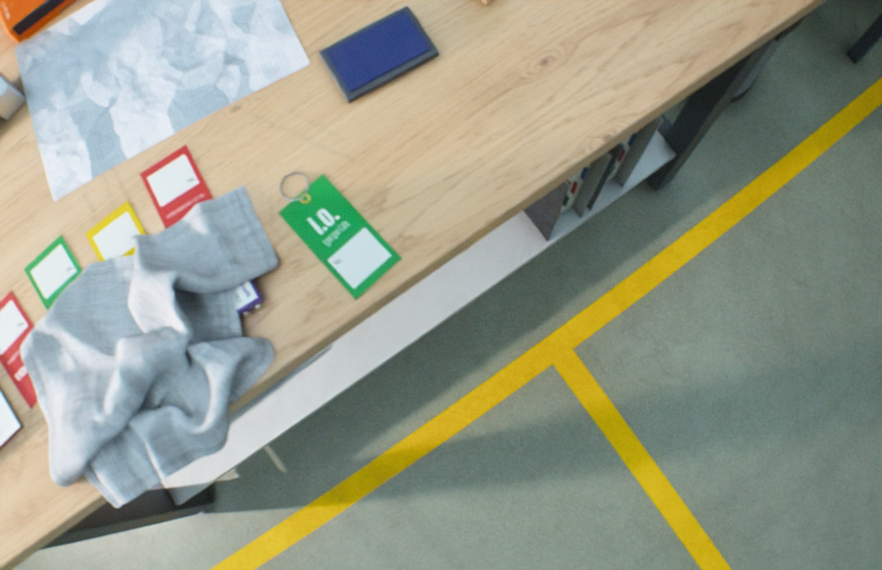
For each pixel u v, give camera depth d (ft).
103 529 3.296
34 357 2.160
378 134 2.337
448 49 2.396
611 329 5.164
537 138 2.326
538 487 4.950
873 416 4.987
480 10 2.426
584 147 2.318
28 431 2.154
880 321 5.134
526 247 4.544
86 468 2.125
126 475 2.097
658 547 4.843
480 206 2.283
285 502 4.949
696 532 4.855
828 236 5.278
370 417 5.066
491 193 2.291
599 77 2.368
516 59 2.385
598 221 5.326
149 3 2.464
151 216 2.296
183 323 2.060
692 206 5.340
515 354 5.140
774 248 5.265
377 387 5.108
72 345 2.171
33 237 2.290
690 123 4.258
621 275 5.242
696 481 4.932
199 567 4.852
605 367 5.111
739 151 5.426
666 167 4.914
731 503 4.892
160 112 2.369
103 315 2.223
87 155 2.344
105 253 2.270
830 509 4.855
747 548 4.819
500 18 2.418
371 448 5.022
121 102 2.382
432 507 4.933
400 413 5.069
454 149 2.322
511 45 2.396
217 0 2.456
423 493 4.954
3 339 2.216
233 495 4.961
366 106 2.358
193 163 2.327
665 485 4.931
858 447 4.943
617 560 4.832
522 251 4.540
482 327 5.182
